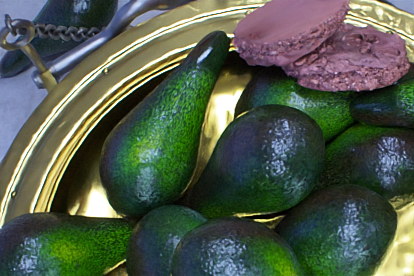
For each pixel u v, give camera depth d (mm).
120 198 437
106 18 596
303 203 412
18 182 448
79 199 472
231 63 484
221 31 449
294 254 372
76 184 471
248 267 345
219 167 405
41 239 386
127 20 463
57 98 456
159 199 439
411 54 463
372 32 442
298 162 391
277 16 431
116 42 463
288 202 406
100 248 416
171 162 431
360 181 431
